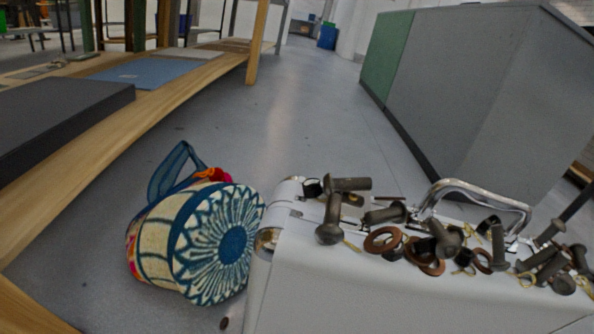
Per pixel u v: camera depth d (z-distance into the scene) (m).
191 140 0.914
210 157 0.847
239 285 0.446
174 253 0.311
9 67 1.326
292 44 4.979
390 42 1.761
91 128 0.469
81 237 0.443
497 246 0.152
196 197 0.371
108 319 0.327
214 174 0.613
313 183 0.201
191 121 1.046
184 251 0.316
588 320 0.457
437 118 1.033
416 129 1.228
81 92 0.508
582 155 2.061
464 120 0.829
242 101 1.367
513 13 0.559
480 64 0.739
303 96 1.674
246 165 0.853
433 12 1.102
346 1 5.072
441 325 0.180
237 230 0.434
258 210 0.481
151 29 4.225
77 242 0.429
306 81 2.088
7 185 0.266
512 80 0.609
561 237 0.864
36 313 0.190
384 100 1.768
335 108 1.598
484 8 0.698
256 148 0.962
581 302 0.137
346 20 4.665
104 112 0.510
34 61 1.558
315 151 1.039
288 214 0.178
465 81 0.833
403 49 1.505
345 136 1.241
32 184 0.287
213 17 4.142
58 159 0.355
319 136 1.173
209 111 1.171
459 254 0.159
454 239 0.136
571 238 0.875
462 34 0.850
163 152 0.809
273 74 2.079
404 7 3.863
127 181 0.644
